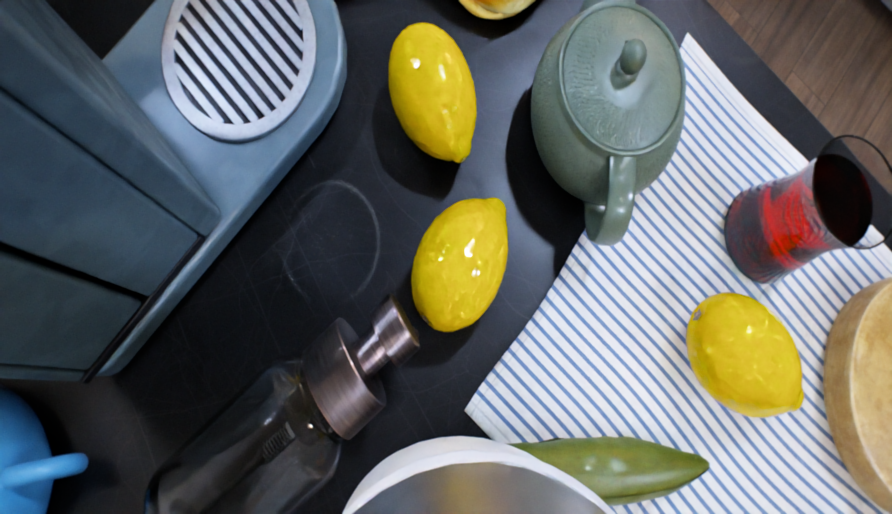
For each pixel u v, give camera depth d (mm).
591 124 321
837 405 355
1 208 201
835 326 373
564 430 360
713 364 327
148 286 317
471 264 315
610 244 339
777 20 1472
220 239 348
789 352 318
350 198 378
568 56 329
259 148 354
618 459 327
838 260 389
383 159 384
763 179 396
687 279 381
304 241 372
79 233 243
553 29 408
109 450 344
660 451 337
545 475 84
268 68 359
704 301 344
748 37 1458
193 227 323
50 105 193
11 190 200
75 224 238
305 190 378
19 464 291
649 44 326
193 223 318
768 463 364
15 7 188
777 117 406
